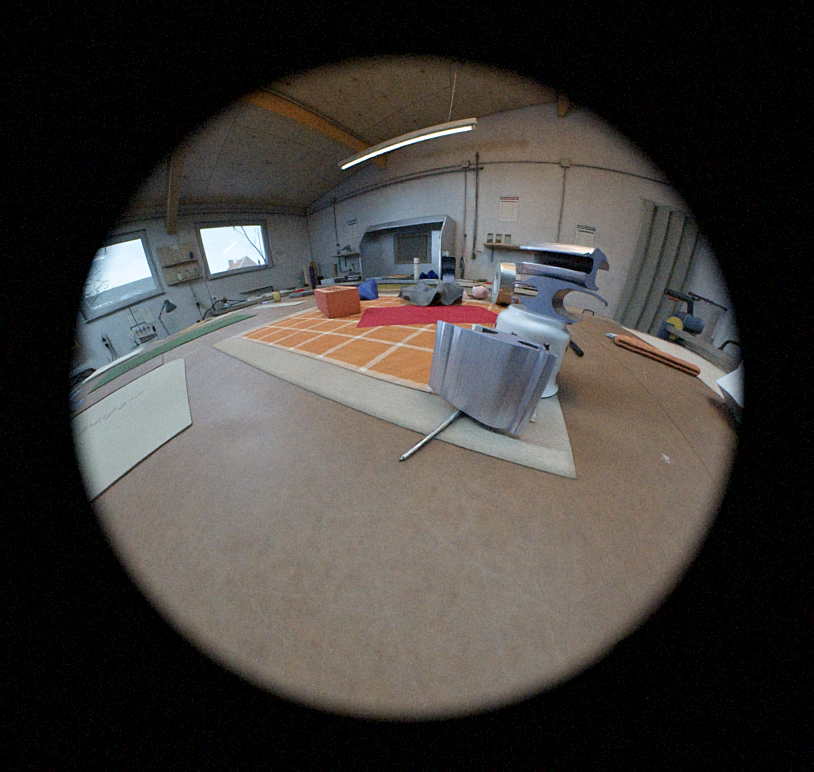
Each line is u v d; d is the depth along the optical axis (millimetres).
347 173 1869
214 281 1834
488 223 1700
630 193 777
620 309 1343
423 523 80
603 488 79
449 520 80
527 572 55
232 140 695
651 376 188
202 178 908
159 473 83
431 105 862
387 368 205
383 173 1789
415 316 403
